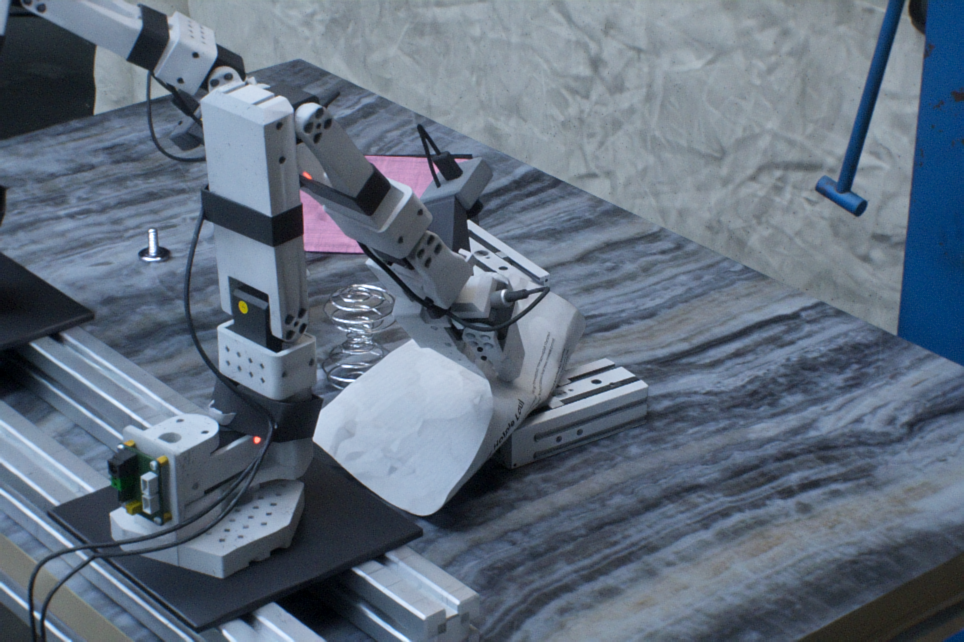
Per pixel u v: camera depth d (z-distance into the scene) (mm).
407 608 1313
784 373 1646
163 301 1740
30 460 1452
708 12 2508
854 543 1449
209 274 1782
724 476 1520
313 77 2152
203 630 1287
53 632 1461
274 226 1290
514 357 1497
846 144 2400
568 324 1574
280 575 1328
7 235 1842
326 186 1347
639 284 1771
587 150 2732
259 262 1311
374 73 3017
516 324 1493
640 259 1810
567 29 2699
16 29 4527
